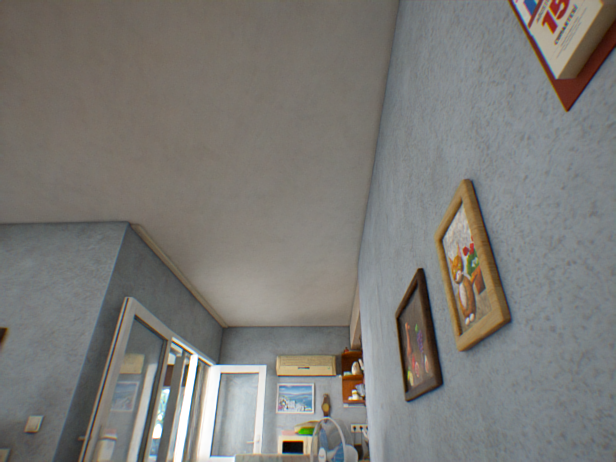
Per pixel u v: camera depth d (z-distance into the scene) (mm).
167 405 4027
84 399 2290
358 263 3401
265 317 4969
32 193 2529
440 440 985
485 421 699
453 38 832
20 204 2647
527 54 533
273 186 2437
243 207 2657
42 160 2231
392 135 1595
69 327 2411
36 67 1676
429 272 1061
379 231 2034
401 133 1409
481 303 692
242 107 1866
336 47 1580
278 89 1769
